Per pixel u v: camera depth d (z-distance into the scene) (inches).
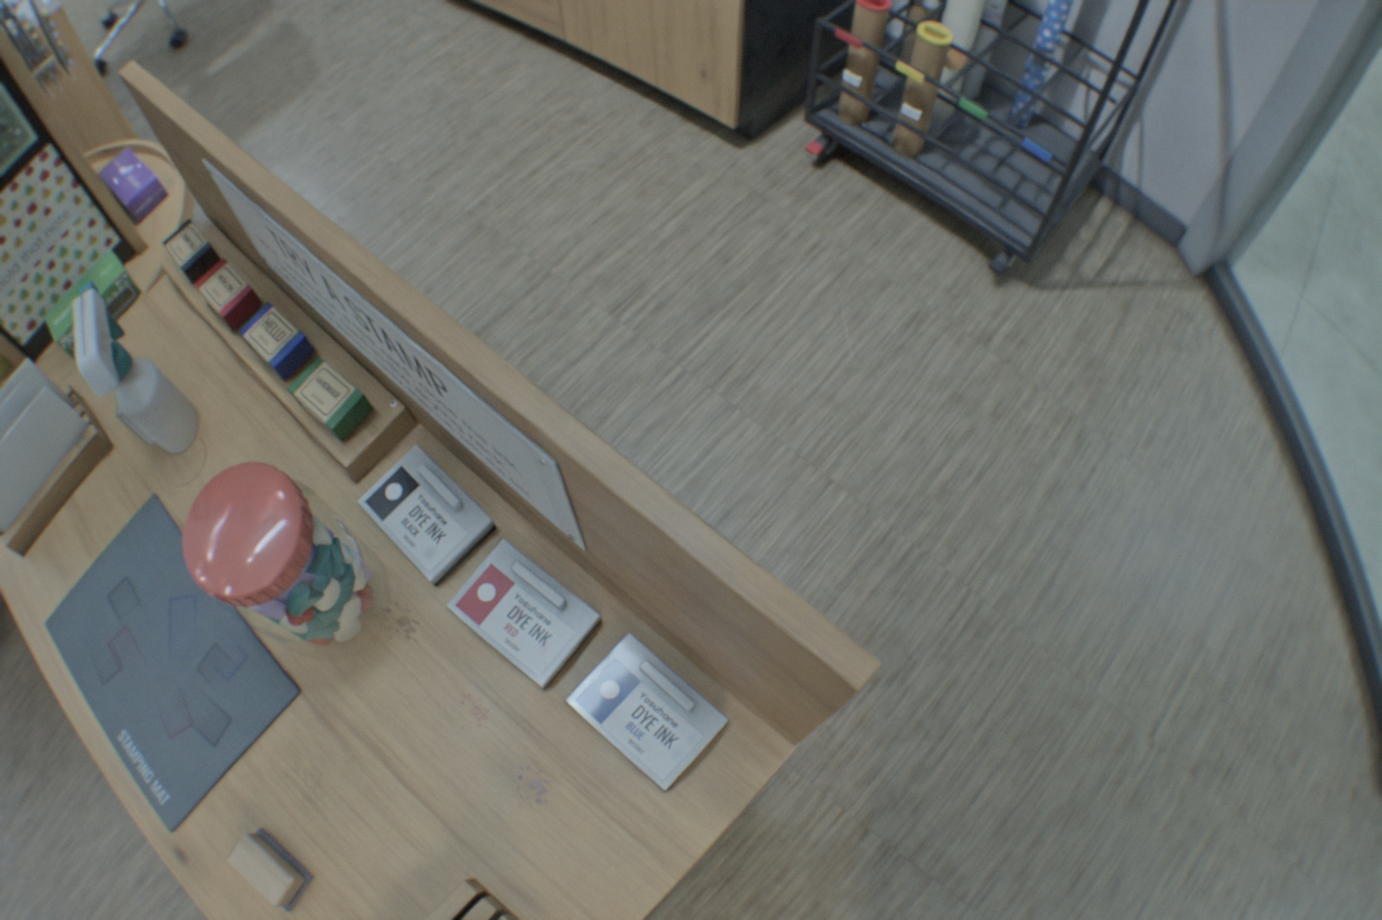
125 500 27.34
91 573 26.06
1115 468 63.60
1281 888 49.65
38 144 33.23
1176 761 54.59
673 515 16.23
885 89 72.81
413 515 26.07
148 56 89.31
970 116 65.18
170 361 29.52
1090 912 50.84
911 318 68.91
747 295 69.89
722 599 16.72
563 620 24.79
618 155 76.19
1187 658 57.53
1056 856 52.67
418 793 23.64
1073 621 59.10
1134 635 58.46
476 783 23.77
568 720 24.46
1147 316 69.12
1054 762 55.27
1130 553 60.90
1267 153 54.57
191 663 24.87
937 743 56.25
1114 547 61.13
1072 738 55.85
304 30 87.43
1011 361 67.32
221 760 23.69
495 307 70.02
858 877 52.99
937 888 52.40
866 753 56.20
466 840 23.12
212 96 83.86
